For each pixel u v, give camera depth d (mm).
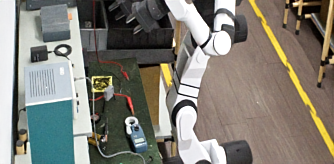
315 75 4519
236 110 4166
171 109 3027
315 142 3943
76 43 2565
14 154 2153
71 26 2665
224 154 3279
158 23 3690
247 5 5272
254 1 5334
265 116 4130
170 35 3446
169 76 4431
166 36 3444
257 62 4616
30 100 2114
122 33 3375
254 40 4849
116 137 2665
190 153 3173
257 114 4142
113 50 3380
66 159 1938
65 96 2139
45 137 1879
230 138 3945
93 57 3379
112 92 2803
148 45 3437
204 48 2490
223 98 4262
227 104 4212
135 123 2704
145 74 3526
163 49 3449
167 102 3085
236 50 4728
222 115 4119
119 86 2945
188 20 2455
